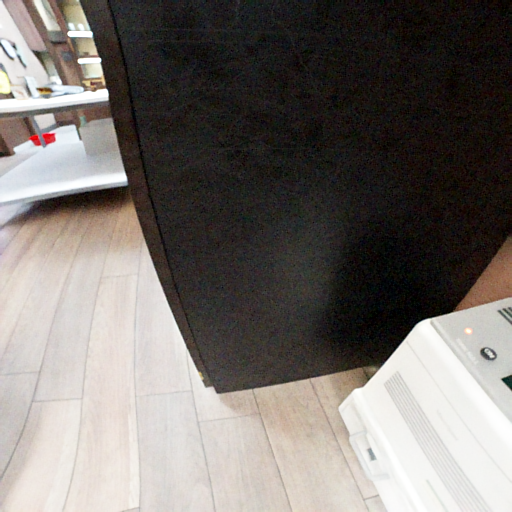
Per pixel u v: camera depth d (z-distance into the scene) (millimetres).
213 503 507
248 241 370
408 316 624
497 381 276
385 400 472
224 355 576
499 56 243
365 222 386
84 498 504
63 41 2364
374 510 496
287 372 710
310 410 701
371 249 429
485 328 341
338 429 654
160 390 741
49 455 566
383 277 489
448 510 333
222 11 181
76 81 2650
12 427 611
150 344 870
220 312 466
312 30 202
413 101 266
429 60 235
